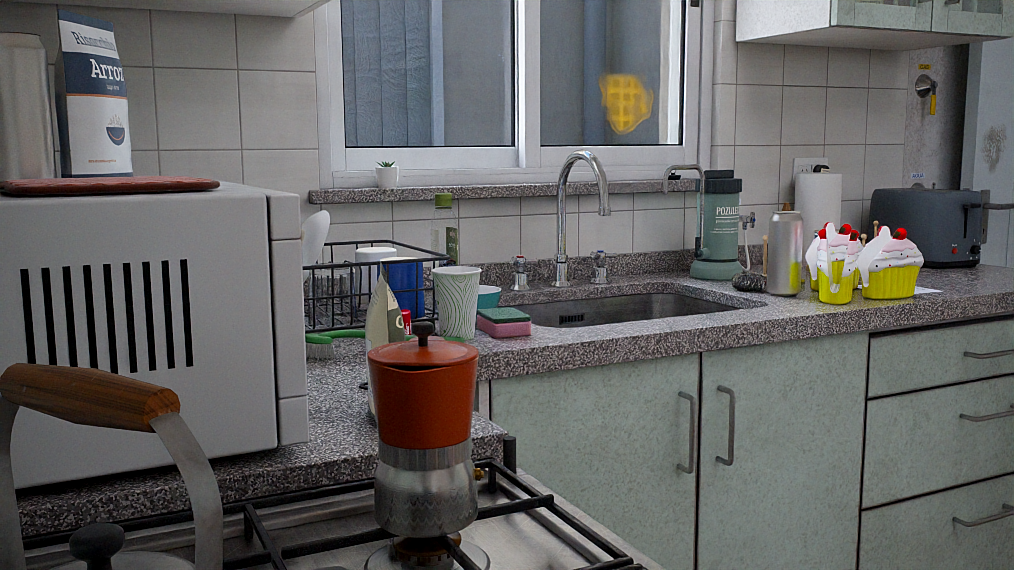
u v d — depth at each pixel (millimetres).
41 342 772
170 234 808
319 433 966
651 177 2180
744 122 2248
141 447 820
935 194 2171
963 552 1924
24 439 775
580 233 2080
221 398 847
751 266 2256
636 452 1508
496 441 961
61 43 1051
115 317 796
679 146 2216
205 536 347
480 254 1976
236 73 1704
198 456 351
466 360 701
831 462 1714
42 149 1005
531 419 1410
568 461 1450
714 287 1930
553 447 1434
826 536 1734
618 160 2144
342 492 835
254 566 752
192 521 843
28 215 755
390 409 699
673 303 2007
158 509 816
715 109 2223
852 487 1748
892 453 1786
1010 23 2139
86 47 1057
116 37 1607
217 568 355
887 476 1788
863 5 1929
